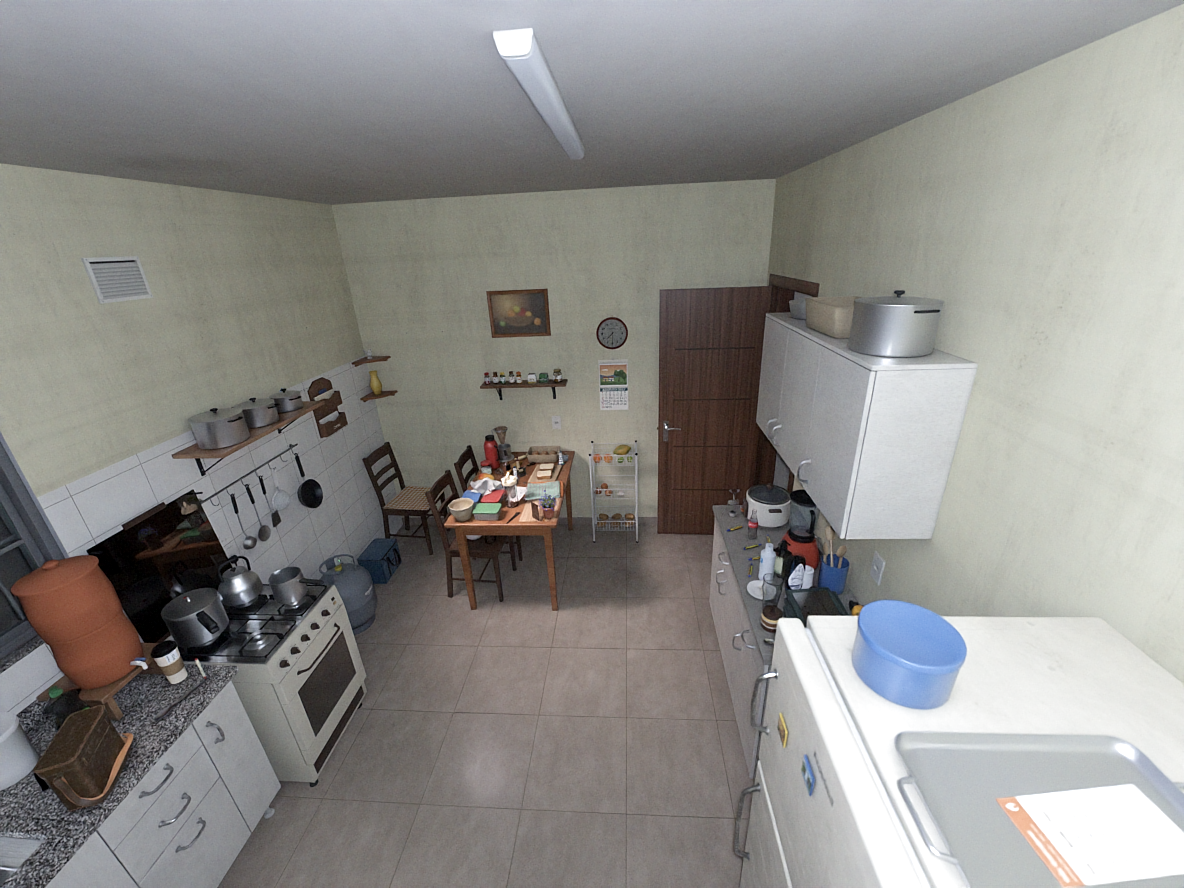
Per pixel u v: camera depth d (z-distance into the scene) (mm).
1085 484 1083
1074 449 1110
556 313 3761
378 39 886
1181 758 705
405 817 2203
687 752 2433
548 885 1942
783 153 2316
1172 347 899
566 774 2357
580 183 3091
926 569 1685
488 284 3710
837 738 770
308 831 2162
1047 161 1164
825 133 1898
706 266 3555
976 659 893
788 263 3086
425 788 2322
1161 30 900
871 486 1590
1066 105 1108
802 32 944
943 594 1593
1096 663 870
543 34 903
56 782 1378
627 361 3867
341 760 2469
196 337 2425
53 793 1494
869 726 782
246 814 2019
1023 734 733
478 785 2326
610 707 2693
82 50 851
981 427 1409
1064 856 600
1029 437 1237
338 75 1051
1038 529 1213
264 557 2858
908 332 1484
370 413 4071
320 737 2302
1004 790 678
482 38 907
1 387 1648
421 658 3079
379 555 3748
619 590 3606
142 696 1830
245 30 820
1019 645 918
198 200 2441
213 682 1881
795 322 2222
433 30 863
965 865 599
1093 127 1044
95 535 1941
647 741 2497
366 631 3322
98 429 1961
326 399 3384
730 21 883
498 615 3415
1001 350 1327
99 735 1516
